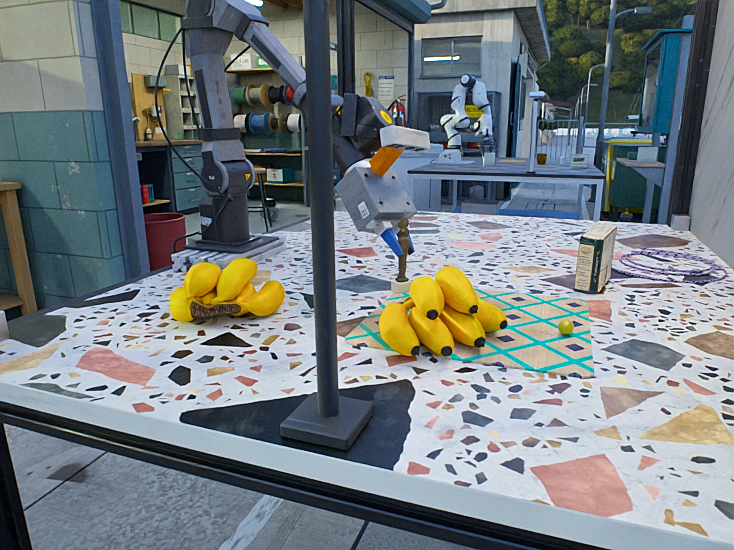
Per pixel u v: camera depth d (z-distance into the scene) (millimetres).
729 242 950
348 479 397
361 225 760
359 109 780
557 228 1295
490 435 424
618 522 332
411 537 1362
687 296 773
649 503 346
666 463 387
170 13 6791
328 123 370
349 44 1465
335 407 429
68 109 2288
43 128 2363
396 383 511
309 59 356
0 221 2611
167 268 940
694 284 832
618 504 345
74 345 599
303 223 1363
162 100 6505
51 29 2210
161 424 451
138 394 489
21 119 2394
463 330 574
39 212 2504
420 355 574
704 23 1184
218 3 823
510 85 7333
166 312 707
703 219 1143
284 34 7069
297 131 7102
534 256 1014
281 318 685
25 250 2536
